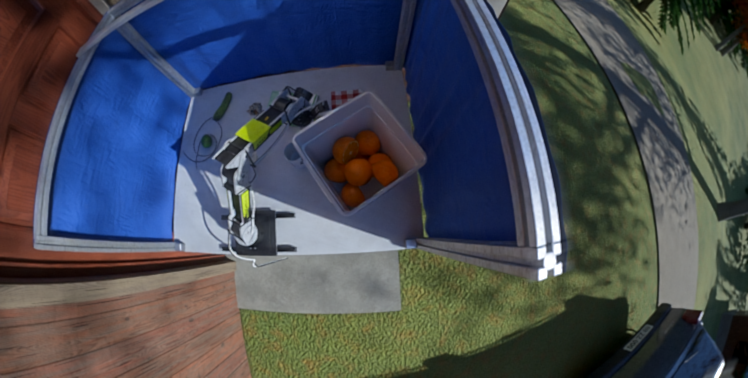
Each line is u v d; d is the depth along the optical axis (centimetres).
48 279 24.0
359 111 75.1
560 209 22.6
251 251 86.1
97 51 39.3
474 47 30.8
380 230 91.2
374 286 152.2
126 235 60.3
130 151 65.5
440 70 59.6
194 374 79.3
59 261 32.4
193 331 92.5
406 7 68.9
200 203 92.5
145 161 74.7
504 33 28.8
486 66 29.3
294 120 73.7
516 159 26.2
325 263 155.3
